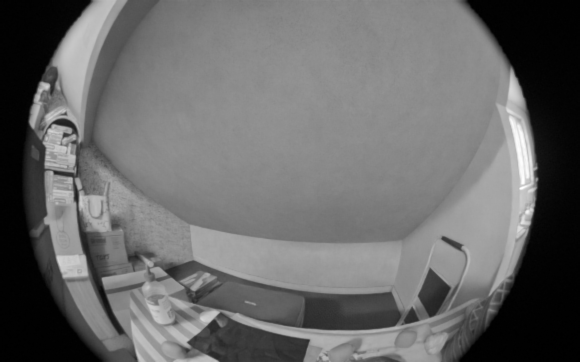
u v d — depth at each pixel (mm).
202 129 554
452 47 113
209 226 1933
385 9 141
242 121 498
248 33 265
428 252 678
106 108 478
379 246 1292
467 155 328
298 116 447
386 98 328
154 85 394
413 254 903
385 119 379
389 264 1217
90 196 696
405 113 339
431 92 253
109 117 539
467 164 356
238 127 522
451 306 230
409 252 989
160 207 1792
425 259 694
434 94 252
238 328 247
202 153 677
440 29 98
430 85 239
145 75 354
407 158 463
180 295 559
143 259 1164
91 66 147
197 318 256
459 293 225
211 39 277
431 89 246
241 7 206
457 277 298
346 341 186
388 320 731
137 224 1412
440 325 92
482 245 196
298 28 243
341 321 910
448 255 444
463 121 250
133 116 527
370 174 580
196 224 2086
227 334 220
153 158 810
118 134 665
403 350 93
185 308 283
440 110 276
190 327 215
